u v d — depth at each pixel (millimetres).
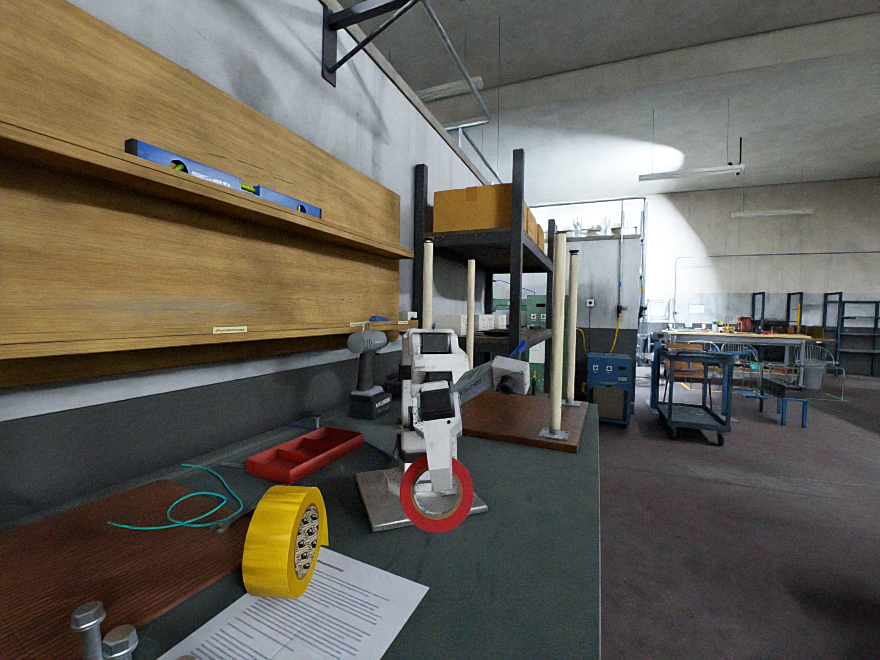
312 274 1031
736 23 3548
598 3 3400
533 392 2444
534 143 6380
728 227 8289
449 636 340
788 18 3438
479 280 2561
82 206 555
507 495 614
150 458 676
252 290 851
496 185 1547
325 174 1065
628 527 2002
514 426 933
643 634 1311
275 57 907
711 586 1547
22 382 499
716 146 6252
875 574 1585
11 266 485
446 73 4520
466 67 4398
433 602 381
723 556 1746
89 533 470
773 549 1791
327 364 1132
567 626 352
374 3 1002
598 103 4483
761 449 3181
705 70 3862
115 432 623
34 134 437
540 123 5691
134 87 612
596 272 4432
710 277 8460
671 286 8784
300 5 974
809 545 1815
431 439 324
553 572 429
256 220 824
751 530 1959
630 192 8815
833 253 7249
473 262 1298
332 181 1095
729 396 3230
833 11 3310
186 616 352
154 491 588
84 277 562
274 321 913
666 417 3635
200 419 765
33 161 485
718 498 2318
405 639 336
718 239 8374
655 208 8868
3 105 469
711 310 8471
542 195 9222
